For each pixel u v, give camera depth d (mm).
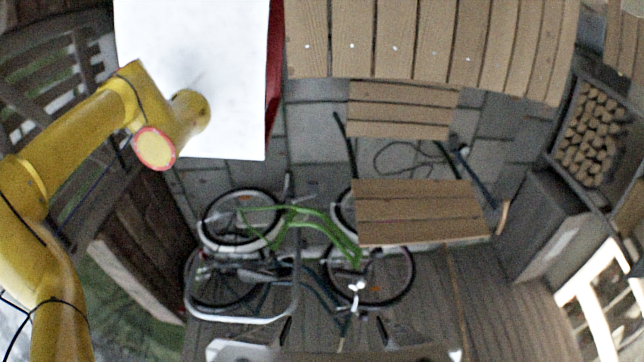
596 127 885
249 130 693
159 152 485
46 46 482
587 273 1200
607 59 370
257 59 561
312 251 2094
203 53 536
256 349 81
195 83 587
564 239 1277
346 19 400
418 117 844
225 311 1379
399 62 456
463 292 1745
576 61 924
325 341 1541
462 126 1342
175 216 1682
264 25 505
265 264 1143
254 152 742
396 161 1511
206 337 1524
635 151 691
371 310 1385
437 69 460
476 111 1271
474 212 686
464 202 709
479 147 1438
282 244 2022
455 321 1562
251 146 728
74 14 554
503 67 439
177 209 1749
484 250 2048
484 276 1835
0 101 311
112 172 1100
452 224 661
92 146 303
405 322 1614
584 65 922
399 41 426
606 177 878
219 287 1869
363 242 628
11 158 139
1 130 324
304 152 1456
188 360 1363
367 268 1574
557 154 1295
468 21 381
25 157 165
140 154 484
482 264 1931
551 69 416
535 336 1284
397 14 389
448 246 2156
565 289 1443
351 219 1842
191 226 1869
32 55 418
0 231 106
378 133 892
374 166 1524
